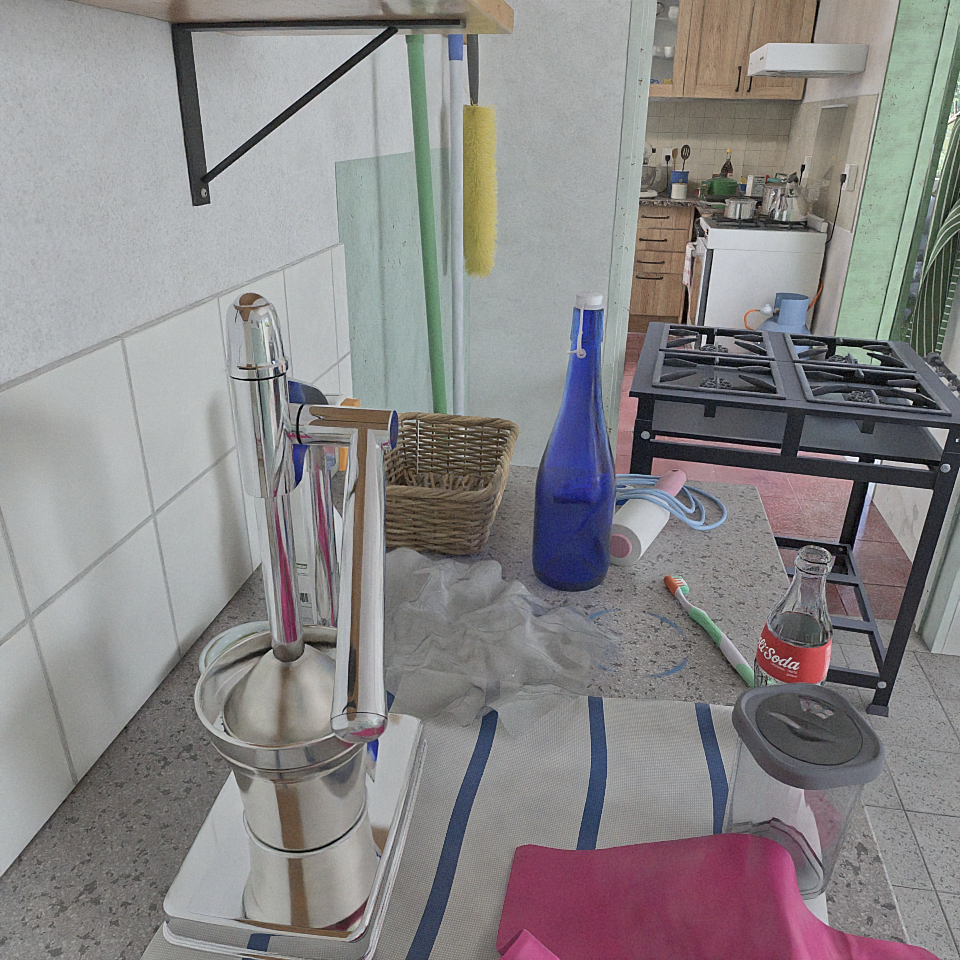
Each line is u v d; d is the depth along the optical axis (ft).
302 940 1.432
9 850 1.630
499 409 6.873
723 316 13.729
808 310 13.429
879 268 11.798
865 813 1.807
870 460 7.783
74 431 1.735
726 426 6.240
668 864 1.520
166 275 2.086
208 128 2.226
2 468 1.530
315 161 3.022
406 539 2.856
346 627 1.134
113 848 1.692
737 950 1.355
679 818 1.788
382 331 4.098
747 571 2.792
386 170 3.920
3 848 1.612
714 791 1.860
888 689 6.231
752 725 1.509
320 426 1.359
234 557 2.575
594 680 2.237
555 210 6.098
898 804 5.495
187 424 2.211
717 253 13.313
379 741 1.881
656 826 1.767
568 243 6.184
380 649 1.128
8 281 1.536
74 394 1.724
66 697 1.781
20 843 1.663
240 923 1.446
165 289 2.087
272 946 1.451
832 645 7.198
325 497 1.613
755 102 16.843
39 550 1.655
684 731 2.045
